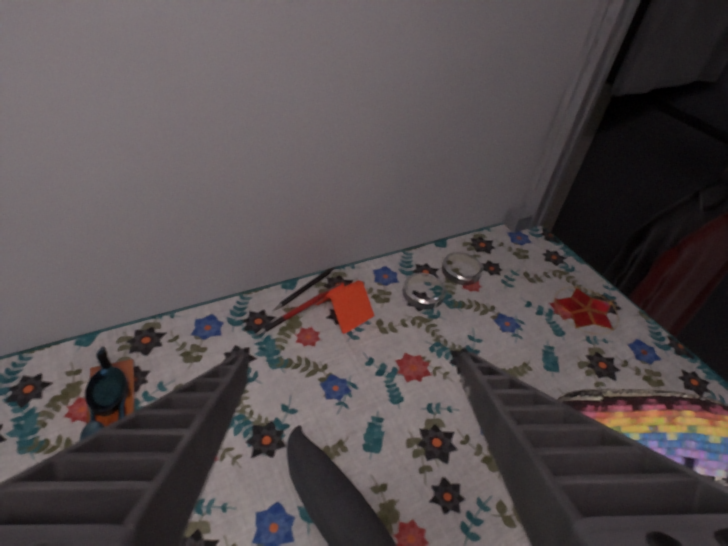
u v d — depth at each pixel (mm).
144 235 626
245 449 581
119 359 660
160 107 531
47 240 571
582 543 72
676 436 433
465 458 598
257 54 541
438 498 559
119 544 71
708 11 1113
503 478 110
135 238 623
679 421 434
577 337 767
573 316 800
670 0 1044
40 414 590
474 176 851
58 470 93
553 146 874
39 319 636
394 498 554
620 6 692
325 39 566
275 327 727
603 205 1855
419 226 872
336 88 614
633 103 1646
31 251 570
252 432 598
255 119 591
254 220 692
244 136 600
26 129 485
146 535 78
